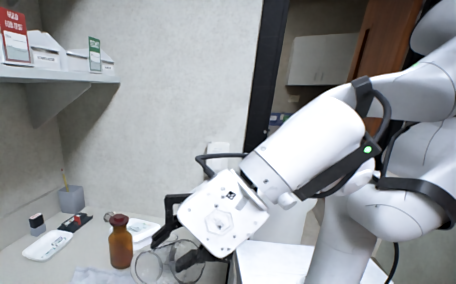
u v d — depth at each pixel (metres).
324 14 3.439
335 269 0.506
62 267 0.710
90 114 0.926
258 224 0.332
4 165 0.785
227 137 0.794
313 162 0.285
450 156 0.349
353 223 0.481
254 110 0.729
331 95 0.365
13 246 0.806
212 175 0.339
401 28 1.592
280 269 0.666
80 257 0.751
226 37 0.694
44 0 0.825
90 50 0.658
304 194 0.320
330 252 0.506
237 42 0.690
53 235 0.851
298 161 0.287
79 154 1.011
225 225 0.336
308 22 3.526
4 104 0.759
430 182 0.352
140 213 1.020
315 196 0.327
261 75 0.690
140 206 1.007
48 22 0.848
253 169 0.308
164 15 0.725
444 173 0.347
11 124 0.791
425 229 0.373
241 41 0.686
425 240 1.494
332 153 0.281
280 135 0.302
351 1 3.303
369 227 0.407
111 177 1.001
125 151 0.936
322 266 0.527
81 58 0.636
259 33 0.658
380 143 1.722
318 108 0.282
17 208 0.843
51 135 0.965
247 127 0.752
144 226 0.822
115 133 0.921
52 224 0.937
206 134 0.812
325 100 0.281
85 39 0.828
